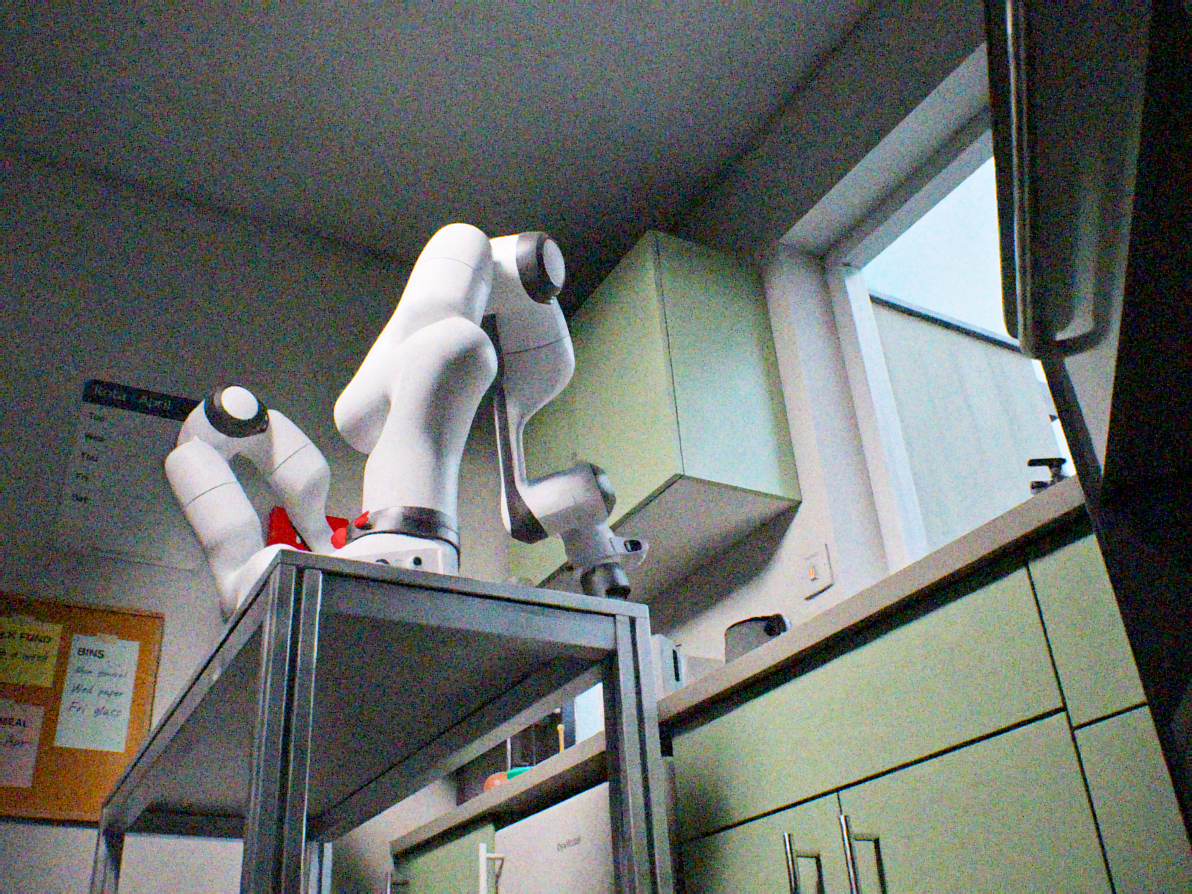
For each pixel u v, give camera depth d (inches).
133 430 95.04
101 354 97.06
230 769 62.17
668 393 87.31
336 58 96.15
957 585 42.78
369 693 51.36
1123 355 19.59
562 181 111.36
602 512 69.89
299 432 81.83
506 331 67.02
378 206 112.81
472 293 57.34
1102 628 36.65
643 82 100.78
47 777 78.14
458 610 40.91
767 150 104.85
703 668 87.22
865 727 45.48
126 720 82.83
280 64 96.27
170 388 98.87
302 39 94.12
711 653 95.43
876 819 43.78
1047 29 18.75
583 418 99.49
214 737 56.40
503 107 102.36
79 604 85.13
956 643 42.17
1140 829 33.78
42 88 96.49
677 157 109.40
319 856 74.31
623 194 113.56
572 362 68.24
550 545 99.88
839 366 95.47
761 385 93.32
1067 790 36.43
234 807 70.60
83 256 100.88
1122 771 34.80
